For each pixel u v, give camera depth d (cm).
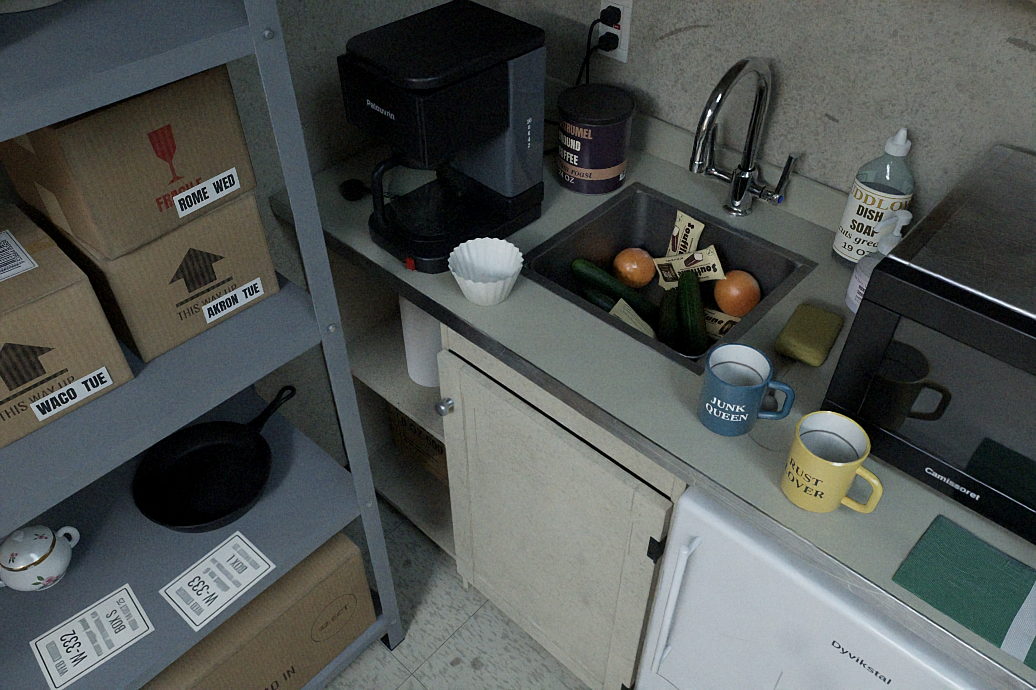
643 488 114.9
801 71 130.2
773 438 104.5
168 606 127.2
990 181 99.5
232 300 112.3
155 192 95.5
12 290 91.2
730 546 102.7
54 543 127.4
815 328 114.9
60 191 92.9
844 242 128.2
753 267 137.6
